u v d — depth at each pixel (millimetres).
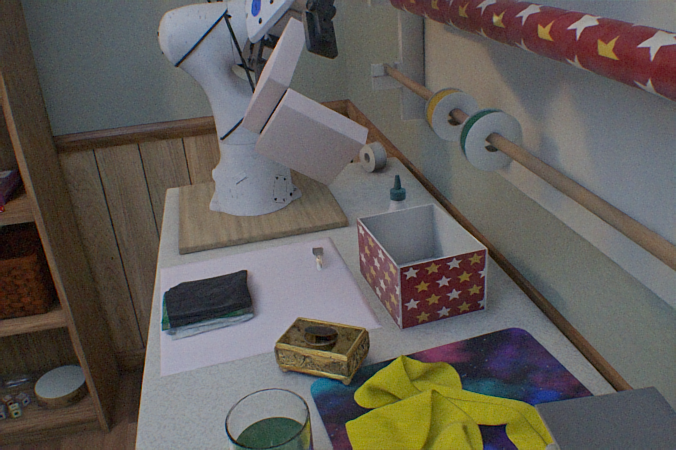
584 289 776
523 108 794
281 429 610
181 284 969
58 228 1765
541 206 852
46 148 1762
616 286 706
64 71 1801
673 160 536
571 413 505
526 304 872
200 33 1045
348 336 752
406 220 964
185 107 1922
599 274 737
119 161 1947
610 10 587
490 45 859
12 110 1508
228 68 1093
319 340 782
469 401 680
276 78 520
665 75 404
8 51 1526
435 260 803
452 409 678
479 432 650
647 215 584
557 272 837
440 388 706
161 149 1960
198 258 1069
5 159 1837
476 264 827
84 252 2014
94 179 1952
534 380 722
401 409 674
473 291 844
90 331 1934
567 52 518
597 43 475
